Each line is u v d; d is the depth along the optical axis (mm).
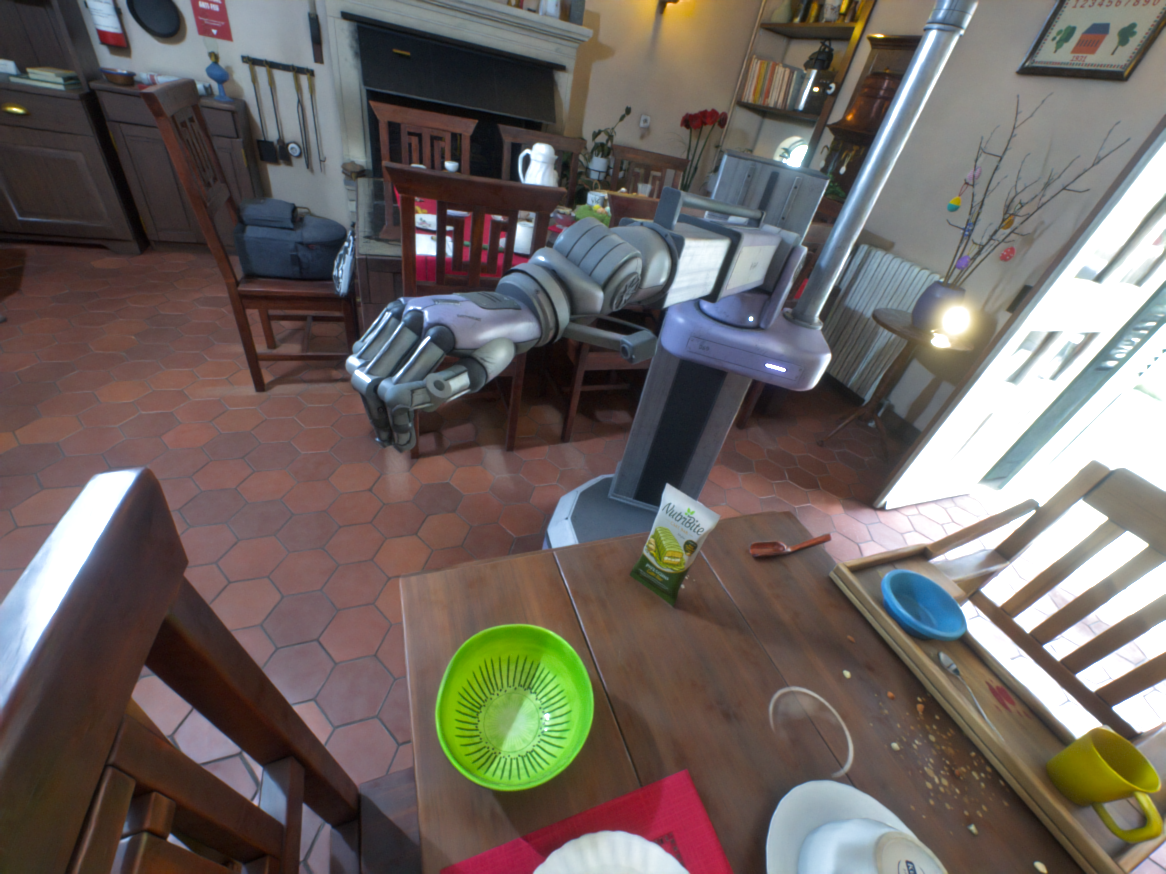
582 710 497
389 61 2730
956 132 2421
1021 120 2178
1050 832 538
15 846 195
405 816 662
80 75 2417
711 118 3540
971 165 2372
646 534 817
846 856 419
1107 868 491
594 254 391
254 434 1850
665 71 3544
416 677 542
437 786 466
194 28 2614
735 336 947
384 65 2718
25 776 204
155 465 1643
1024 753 589
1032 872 503
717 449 1375
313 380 2194
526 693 539
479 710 514
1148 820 487
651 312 3185
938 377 2593
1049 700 884
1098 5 1921
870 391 2817
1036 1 2099
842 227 945
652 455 1440
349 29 2676
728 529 831
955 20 747
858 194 909
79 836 226
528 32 2951
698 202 543
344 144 3133
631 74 3479
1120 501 761
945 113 2460
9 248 2628
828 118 3079
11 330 2073
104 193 2621
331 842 627
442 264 1437
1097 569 2164
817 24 3102
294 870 429
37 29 2427
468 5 2747
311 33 2756
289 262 1855
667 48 3456
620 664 600
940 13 753
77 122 2423
